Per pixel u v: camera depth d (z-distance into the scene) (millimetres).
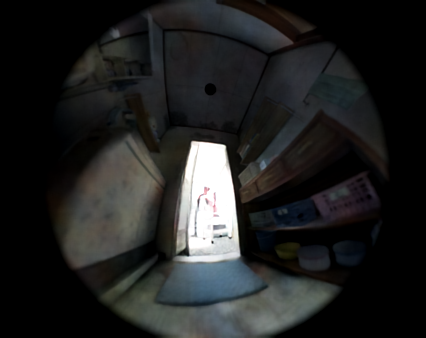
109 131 233
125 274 150
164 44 449
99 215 141
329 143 182
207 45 555
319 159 234
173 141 1392
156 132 1038
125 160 291
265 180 600
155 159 1085
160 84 859
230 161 1370
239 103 1380
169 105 1333
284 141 705
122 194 273
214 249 821
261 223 619
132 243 271
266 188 588
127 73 289
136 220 350
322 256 130
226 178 2595
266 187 589
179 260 495
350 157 168
